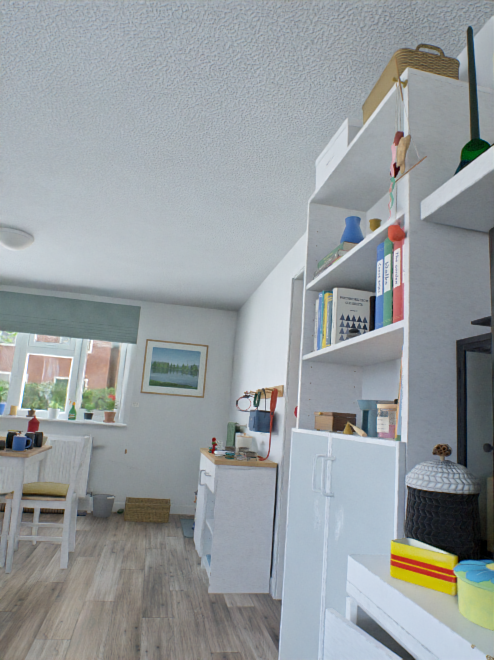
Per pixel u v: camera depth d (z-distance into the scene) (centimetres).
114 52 151.8
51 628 211.3
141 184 243.1
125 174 233.7
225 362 515.3
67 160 223.4
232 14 133.9
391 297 117.4
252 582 277.1
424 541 84.2
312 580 138.6
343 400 180.0
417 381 101.9
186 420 496.2
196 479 488.1
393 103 127.7
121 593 260.2
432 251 108.3
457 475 85.2
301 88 163.1
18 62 158.6
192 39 144.4
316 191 182.8
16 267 413.1
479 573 62.6
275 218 273.4
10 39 148.2
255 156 209.2
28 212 289.2
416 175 111.0
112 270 402.0
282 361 312.2
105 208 276.0
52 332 476.6
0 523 383.2
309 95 166.4
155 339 503.7
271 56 149.2
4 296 471.0
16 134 203.5
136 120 188.4
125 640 206.6
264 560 280.7
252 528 282.4
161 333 506.1
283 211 263.3
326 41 141.3
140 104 178.1
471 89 108.9
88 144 208.3
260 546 281.6
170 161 218.5
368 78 155.6
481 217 103.6
